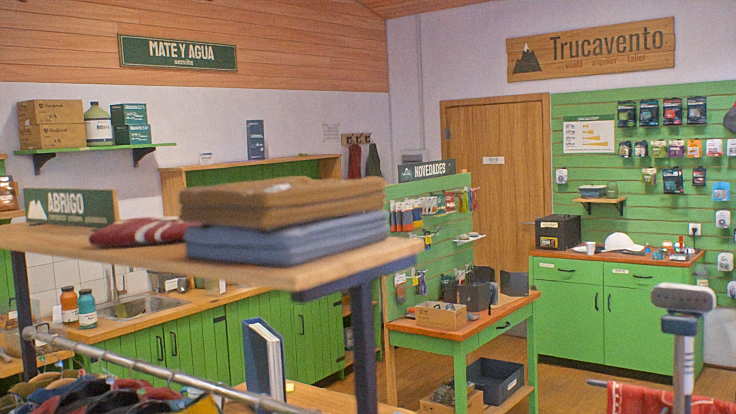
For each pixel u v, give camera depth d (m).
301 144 5.374
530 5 5.383
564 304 4.940
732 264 4.636
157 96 4.284
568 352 4.964
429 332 3.410
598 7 5.060
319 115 5.539
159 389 1.799
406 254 1.226
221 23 4.687
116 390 1.702
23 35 3.597
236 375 4.115
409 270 3.730
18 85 3.583
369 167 5.961
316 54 5.490
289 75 5.244
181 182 4.183
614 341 4.743
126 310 3.994
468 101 5.810
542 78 5.369
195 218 1.163
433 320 3.426
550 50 5.302
